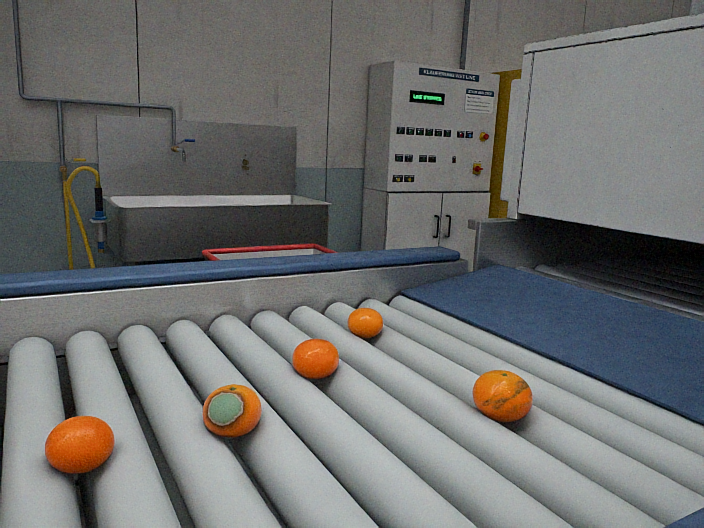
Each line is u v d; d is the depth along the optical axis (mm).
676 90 888
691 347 762
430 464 527
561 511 478
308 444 587
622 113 971
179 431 551
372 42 3655
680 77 882
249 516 425
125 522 417
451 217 3864
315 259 999
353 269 1025
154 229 2666
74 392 662
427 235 3792
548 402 665
